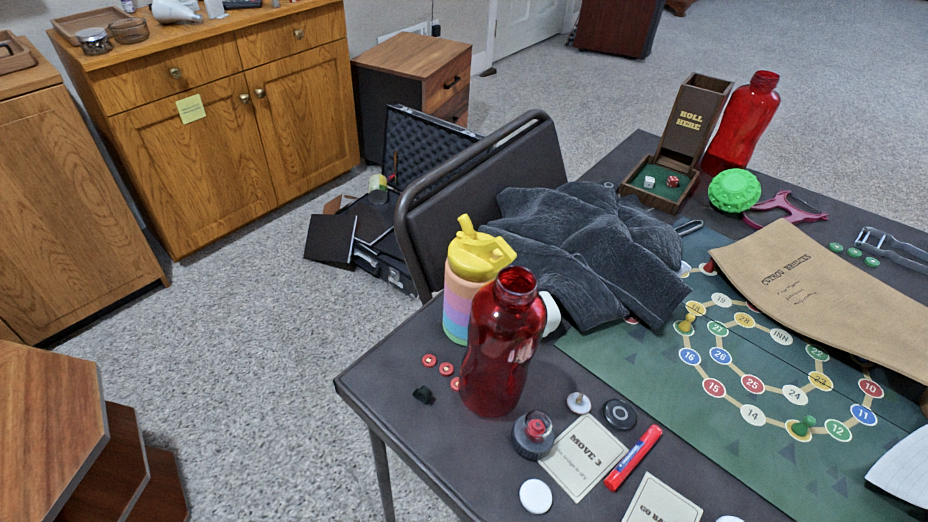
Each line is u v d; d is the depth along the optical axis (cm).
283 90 162.4
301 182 188.1
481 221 82.6
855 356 56.9
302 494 112.0
